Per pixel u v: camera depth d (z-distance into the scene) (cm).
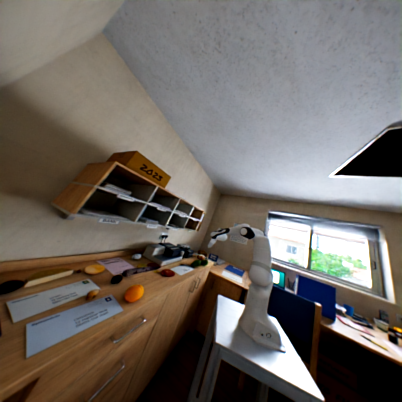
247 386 86.5
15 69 37.2
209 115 85.4
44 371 25.5
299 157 102.0
